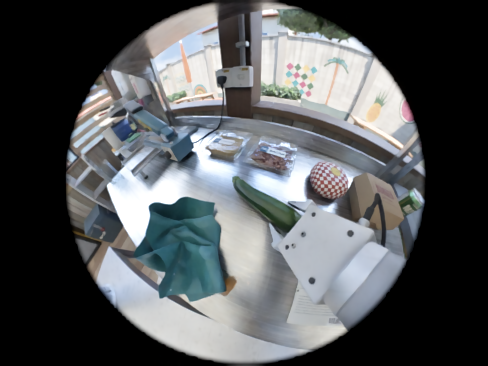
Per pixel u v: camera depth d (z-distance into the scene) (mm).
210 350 108
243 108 421
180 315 177
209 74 3439
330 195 218
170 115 510
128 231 189
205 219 198
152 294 204
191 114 564
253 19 139
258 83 373
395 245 121
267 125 391
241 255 178
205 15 98
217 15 107
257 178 294
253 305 119
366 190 173
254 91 370
